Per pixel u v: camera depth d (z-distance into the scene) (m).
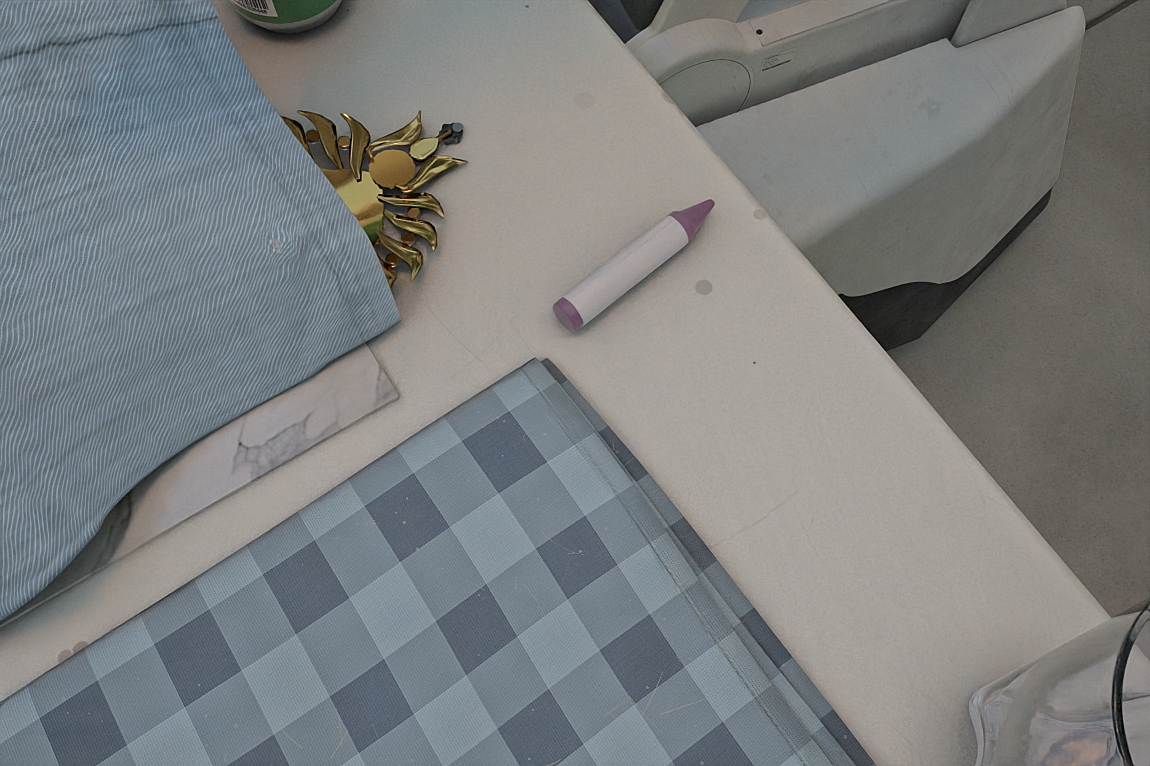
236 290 0.427
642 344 0.476
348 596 0.424
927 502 0.445
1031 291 1.319
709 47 0.891
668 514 0.439
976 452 1.234
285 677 0.411
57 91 0.399
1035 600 0.428
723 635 0.415
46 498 0.393
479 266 0.493
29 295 0.390
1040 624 0.424
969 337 1.294
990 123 0.973
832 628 0.424
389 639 0.416
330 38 0.548
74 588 0.433
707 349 0.475
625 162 0.516
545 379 0.462
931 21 0.991
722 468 0.452
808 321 0.480
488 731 0.403
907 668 0.418
